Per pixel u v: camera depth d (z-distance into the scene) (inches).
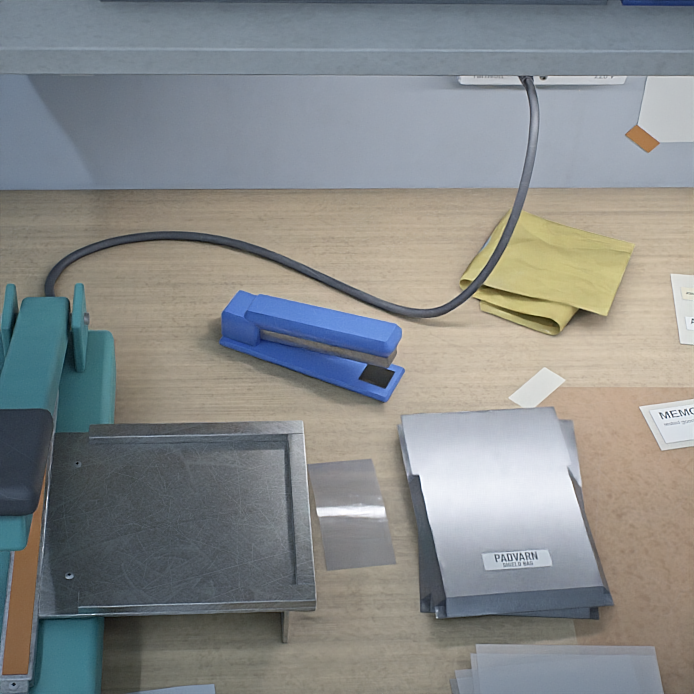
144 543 32.38
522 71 33.69
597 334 41.22
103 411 35.57
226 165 44.65
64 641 30.79
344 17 33.88
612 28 34.16
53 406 32.26
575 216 44.95
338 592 34.40
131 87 42.47
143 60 32.73
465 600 33.65
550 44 33.53
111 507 33.05
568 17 34.41
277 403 38.65
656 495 37.07
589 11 34.65
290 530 32.86
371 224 44.15
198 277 42.03
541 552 34.65
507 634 33.81
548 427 37.55
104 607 30.83
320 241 43.46
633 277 43.06
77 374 36.37
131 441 34.37
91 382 36.20
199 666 32.75
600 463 37.74
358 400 38.89
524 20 34.21
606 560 35.50
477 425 37.46
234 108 43.24
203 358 39.70
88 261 42.26
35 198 44.17
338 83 42.91
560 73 33.80
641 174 46.10
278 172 44.98
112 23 33.17
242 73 33.16
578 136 44.89
